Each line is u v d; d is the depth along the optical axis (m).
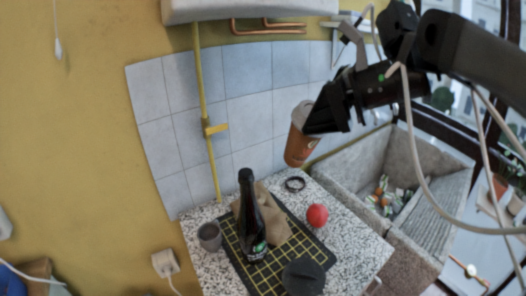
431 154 0.927
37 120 0.247
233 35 0.466
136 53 0.356
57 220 0.335
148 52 0.371
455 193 0.624
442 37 0.135
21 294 0.153
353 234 0.492
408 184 1.108
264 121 0.616
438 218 0.572
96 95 0.332
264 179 0.699
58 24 0.215
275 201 0.607
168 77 0.413
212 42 0.445
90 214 0.401
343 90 0.249
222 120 0.536
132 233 0.501
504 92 0.073
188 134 0.495
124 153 0.418
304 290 0.361
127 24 0.318
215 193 0.616
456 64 0.122
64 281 0.374
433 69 0.192
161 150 0.468
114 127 0.383
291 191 0.643
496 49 0.072
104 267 0.470
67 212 0.353
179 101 0.450
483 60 0.089
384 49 0.257
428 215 0.641
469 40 0.099
